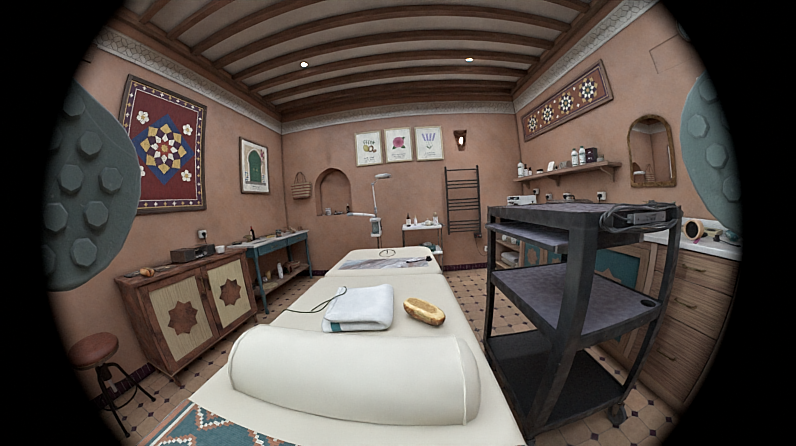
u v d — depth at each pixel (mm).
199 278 1116
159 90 900
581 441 398
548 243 483
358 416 262
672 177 618
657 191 758
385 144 2748
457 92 2554
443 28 1475
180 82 1080
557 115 1696
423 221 2839
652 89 603
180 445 129
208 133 1526
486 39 1489
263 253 1879
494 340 1061
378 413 259
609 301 525
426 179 2774
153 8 448
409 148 2737
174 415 178
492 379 331
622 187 1073
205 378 877
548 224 526
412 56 1839
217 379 313
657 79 534
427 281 898
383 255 1436
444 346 332
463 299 1992
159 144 1015
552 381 428
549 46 1396
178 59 985
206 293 1157
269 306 2027
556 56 1430
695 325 272
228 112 1756
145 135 877
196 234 1428
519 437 193
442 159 2716
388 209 2862
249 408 261
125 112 667
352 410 265
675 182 600
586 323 462
